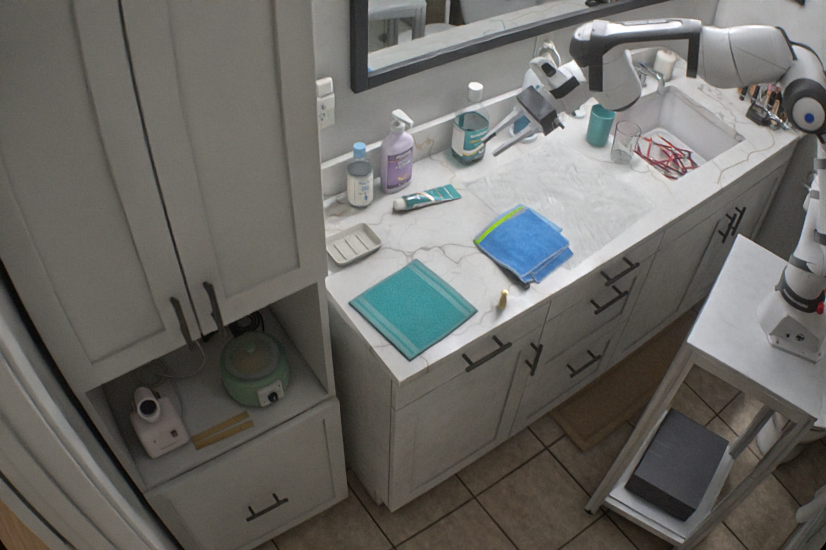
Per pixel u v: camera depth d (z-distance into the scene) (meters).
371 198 1.677
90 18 0.691
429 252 1.596
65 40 0.693
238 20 0.833
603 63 1.179
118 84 0.775
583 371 2.207
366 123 1.650
